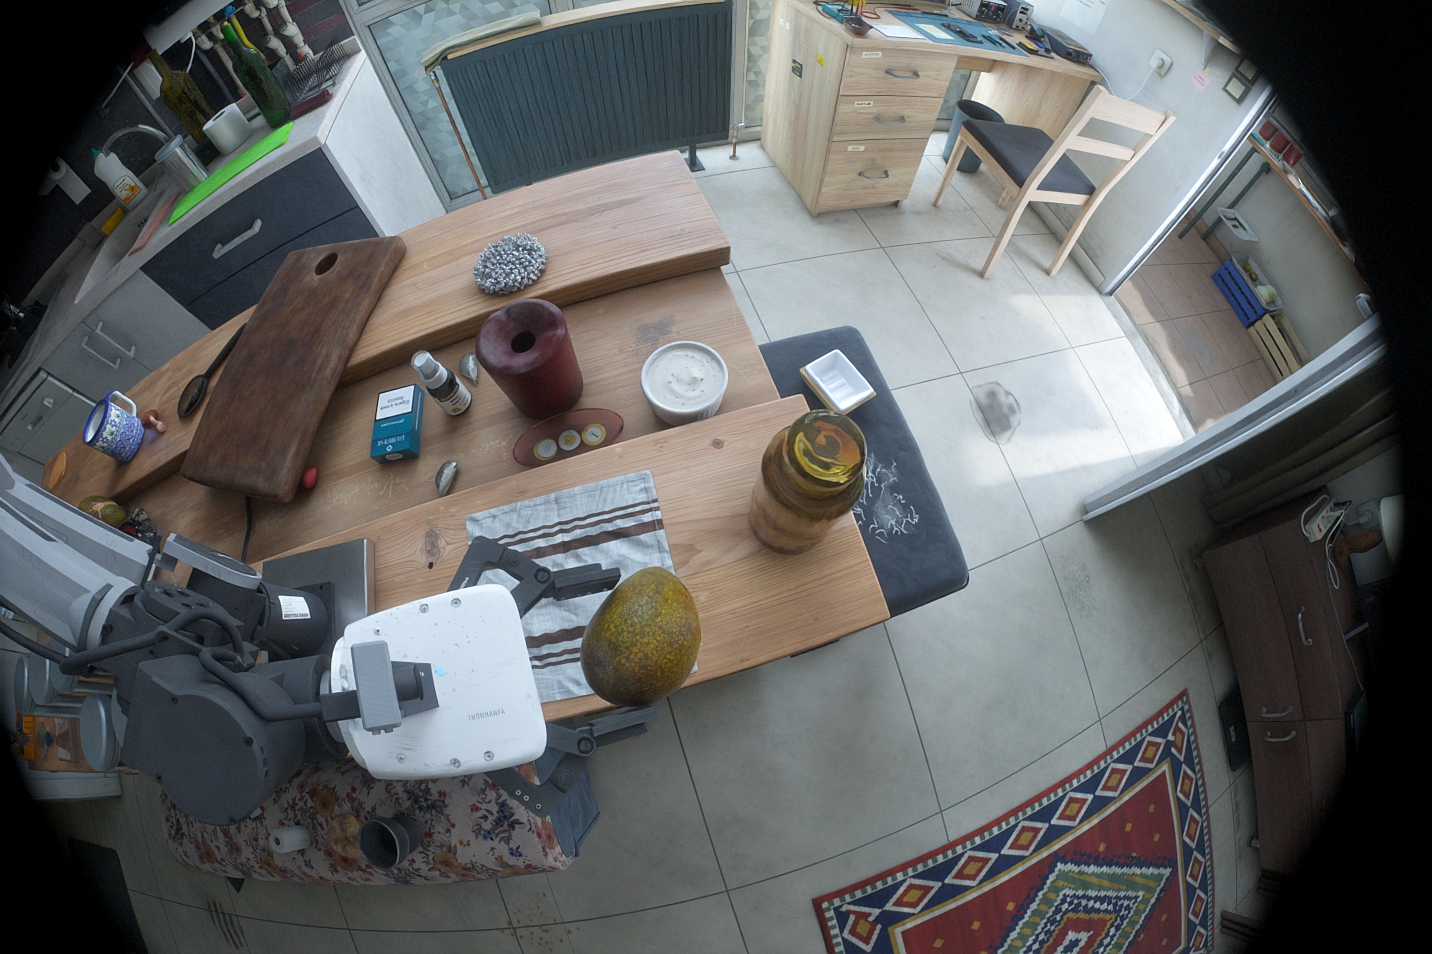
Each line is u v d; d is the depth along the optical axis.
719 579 0.424
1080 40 1.023
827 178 1.483
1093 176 1.337
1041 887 0.918
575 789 0.942
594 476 0.459
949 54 1.020
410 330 0.533
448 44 1.028
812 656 1.189
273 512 0.502
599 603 0.420
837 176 1.480
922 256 1.608
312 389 0.480
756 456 0.459
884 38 0.966
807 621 0.409
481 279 0.535
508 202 0.601
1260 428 0.601
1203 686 1.048
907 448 0.879
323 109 0.717
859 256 1.607
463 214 0.601
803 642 0.404
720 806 1.078
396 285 0.562
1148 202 1.147
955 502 1.300
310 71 0.780
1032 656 1.147
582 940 0.962
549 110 1.371
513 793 0.223
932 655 1.171
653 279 0.570
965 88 1.690
